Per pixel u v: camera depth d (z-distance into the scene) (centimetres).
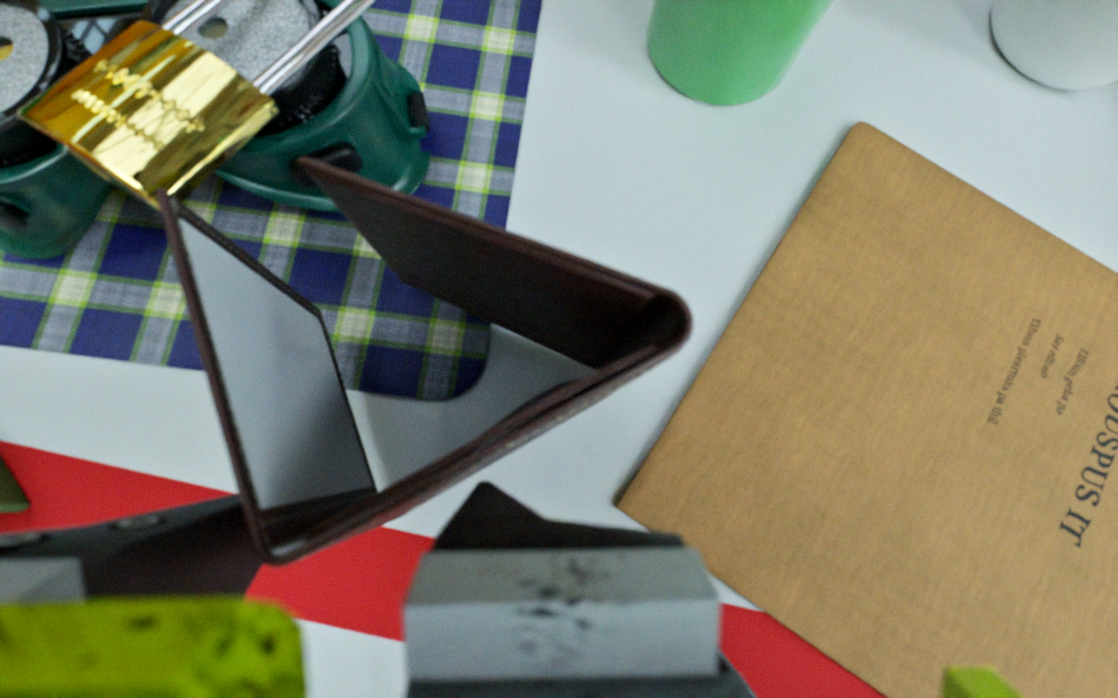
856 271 24.3
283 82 16.6
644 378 22.8
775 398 22.6
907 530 21.6
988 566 21.5
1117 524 22.3
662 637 6.6
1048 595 21.4
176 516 10.0
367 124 20.4
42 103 14.8
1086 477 22.7
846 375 23.1
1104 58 25.5
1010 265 25.0
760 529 21.2
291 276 22.7
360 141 20.6
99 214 22.7
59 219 20.0
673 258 24.3
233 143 15.5
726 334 23.2
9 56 17.3
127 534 8.7
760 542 21.1
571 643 6.5
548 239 24.1
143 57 15.4
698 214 25.0
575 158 25.3
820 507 21.6
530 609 6.4
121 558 8.1
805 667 20.5
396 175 23.3
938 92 27.7
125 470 20.5
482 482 13.4
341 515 10.8
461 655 6.5
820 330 23.5
